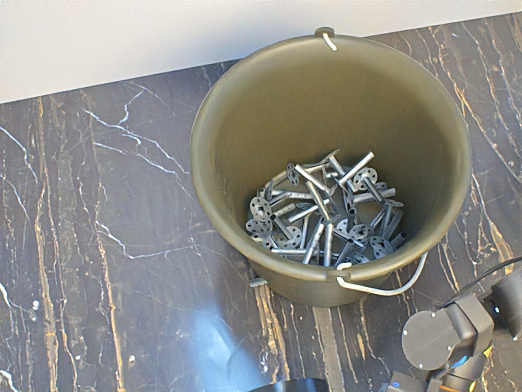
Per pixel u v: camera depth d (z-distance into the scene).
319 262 1.190
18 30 1.182
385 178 1.220
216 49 1.318
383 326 1.154
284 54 1.076
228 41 1.307
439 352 0.840
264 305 1.169
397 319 1.158
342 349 1.140
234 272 1.191
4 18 1.154
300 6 1.268
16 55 1.229
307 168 1.245
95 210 1.236
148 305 1.171
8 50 1.215
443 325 0.840
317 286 1.054
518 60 1.345
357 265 0.952
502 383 1.115
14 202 1.244
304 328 1.154
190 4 1.214
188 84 1.331
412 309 1.164
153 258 1.202
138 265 1.198
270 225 1.175
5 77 1.267
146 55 1.295
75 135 1.293
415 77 1.057
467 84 1.325
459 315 0.834
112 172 1.264
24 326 1.159
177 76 1.338
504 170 1.257
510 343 1.139
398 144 1.150
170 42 1.280
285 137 1.196
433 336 0.846
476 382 1.117
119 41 1.252
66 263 1.200
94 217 1.231
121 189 1.251
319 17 1.300
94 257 1.204
